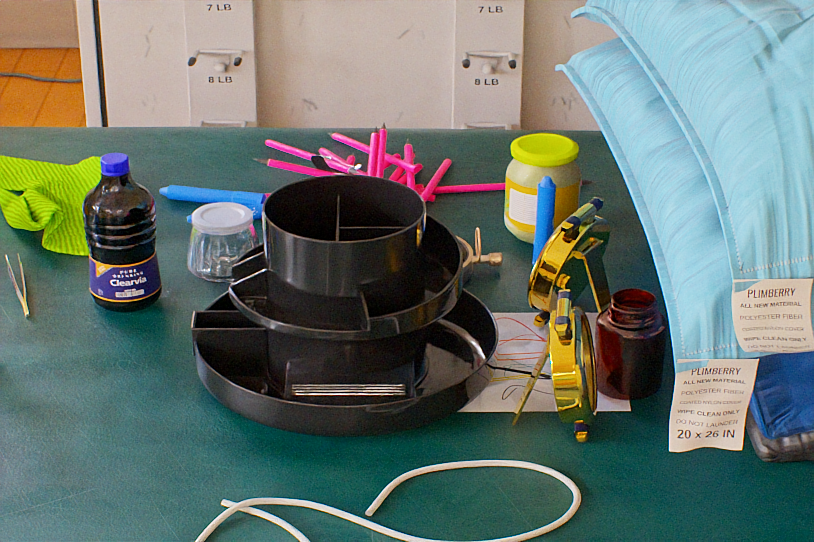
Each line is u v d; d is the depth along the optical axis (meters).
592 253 1.735
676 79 1.592
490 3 2.362
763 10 1.561
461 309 1.755
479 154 2.077
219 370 1.685
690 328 1.450
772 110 1.452
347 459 1.592
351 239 1.624
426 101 2.471
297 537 1.494
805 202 1.418
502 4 2.362
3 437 1.616
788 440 1.570
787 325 1.425
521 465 1.578
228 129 2.138
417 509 1.530
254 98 2.446
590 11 1.811
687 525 1.510
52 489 1.553
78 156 2.079
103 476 1.570
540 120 2.483
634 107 1.708
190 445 1.609
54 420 1.639
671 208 1.550
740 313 1.422
